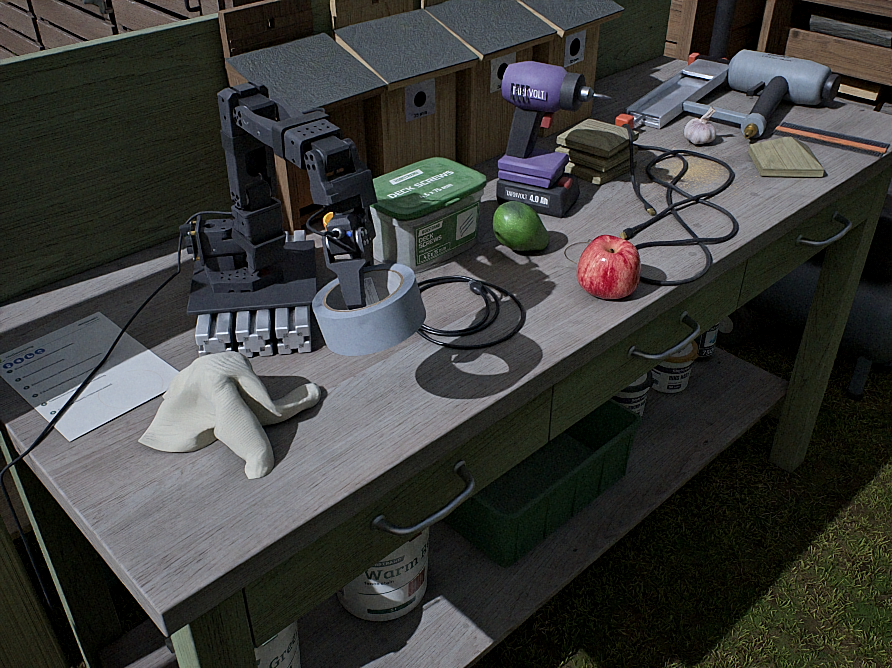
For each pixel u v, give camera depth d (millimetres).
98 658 1503
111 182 1216
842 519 1997
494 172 1509
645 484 1803
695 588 1844
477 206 1258
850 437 2226
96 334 1114
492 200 1421
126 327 1090
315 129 900
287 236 1243
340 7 1337
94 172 1194
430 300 1178
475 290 1179
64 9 3051
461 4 1468
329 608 1557
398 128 1378
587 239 1312
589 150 1450
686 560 1898
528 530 1612
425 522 986
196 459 927
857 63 2423
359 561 1002
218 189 1341
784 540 1950
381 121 1351
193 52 1220
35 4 3228
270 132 920
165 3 2503
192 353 1082
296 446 942
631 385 1905
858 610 1798
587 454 1870
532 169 1343
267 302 1090
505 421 1097
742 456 2171
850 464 2146
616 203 1409
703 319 1386
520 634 1754
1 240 1145
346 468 914
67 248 1212
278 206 1068
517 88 1286
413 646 1492
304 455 931
